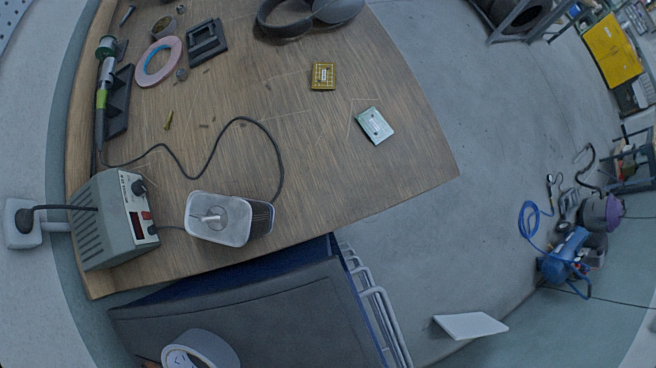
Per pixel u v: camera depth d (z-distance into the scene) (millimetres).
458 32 1442
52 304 121
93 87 334
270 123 331
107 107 290
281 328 238
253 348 231
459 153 1271
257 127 330
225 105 335
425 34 1417
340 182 320
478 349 954
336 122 334
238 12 370
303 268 260
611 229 803
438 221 1202
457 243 1182
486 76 1380
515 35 1500
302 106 337
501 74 1394
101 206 213
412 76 351
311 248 420
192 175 316
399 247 1176
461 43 1422
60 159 234
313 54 353
